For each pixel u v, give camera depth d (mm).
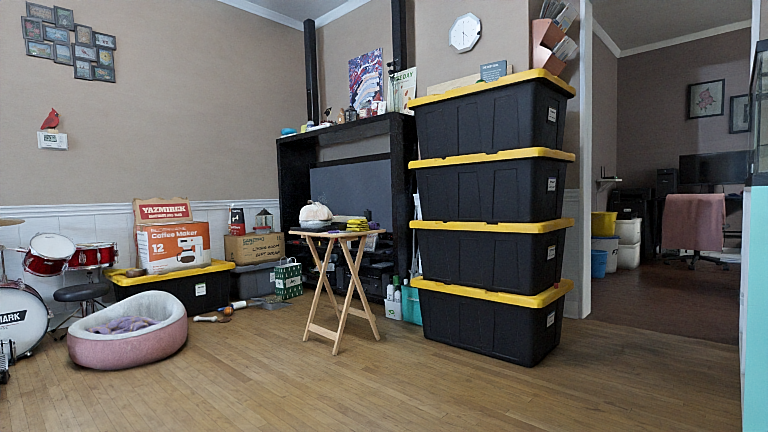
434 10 2628
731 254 4349
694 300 2840
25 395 1706
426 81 2715
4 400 1667
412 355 2009
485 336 1951
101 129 2809
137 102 2974
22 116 2496
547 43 2276
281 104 3917
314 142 3755
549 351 1974
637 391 1582
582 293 2496
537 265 1788
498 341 1908
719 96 4523
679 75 4774
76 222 2705
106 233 2836
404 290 2538
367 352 2066
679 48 4756
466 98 1920
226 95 3492
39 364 2039
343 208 3508
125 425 1450
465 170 1954
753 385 1098
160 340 2008
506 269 1854
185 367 1947
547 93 1795
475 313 1976
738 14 4148
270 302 3059
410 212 2875
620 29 4442
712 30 4507
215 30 3405
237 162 3584
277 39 3865
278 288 3222
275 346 2191
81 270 2732
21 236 2497
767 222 1055
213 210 3417
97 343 1907
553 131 1915
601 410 1453
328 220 2176
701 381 1648
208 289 2890
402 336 2287
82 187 2735
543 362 1879
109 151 2848
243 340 2301
